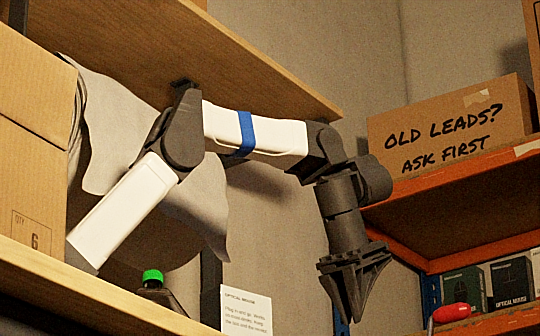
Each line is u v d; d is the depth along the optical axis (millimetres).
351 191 1946
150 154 1774
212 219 2181
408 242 3410
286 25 3308
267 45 3198
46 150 1411
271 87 2535
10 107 1376
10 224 1328
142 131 2135
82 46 2381
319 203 1950
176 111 1809
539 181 3117
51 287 1268
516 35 3649
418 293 3496
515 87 3104
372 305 3266
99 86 2093
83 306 1314
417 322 3444
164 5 2274
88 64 2437
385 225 3310
